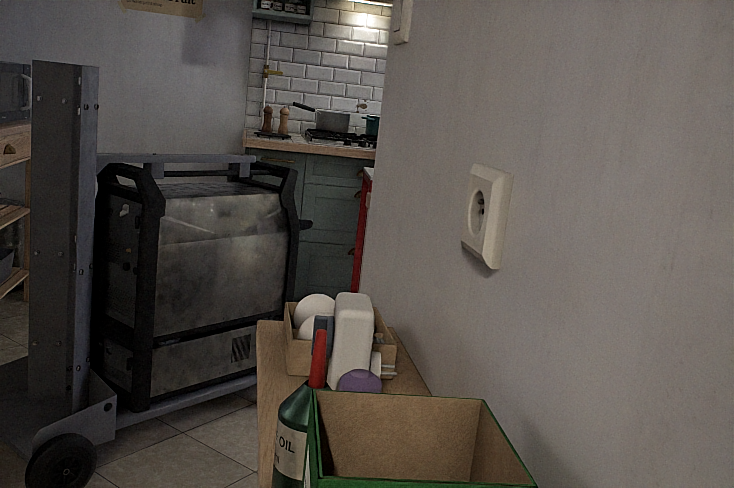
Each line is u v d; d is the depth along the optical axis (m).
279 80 3.731
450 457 0.528
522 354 0.539
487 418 0.504
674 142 0.367
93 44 3.551
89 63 3.567
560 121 0.504
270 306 2.470
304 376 0.776
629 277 0.400
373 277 1.153
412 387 0.779
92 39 3.546
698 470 0.330
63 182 2.032
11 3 3.450
